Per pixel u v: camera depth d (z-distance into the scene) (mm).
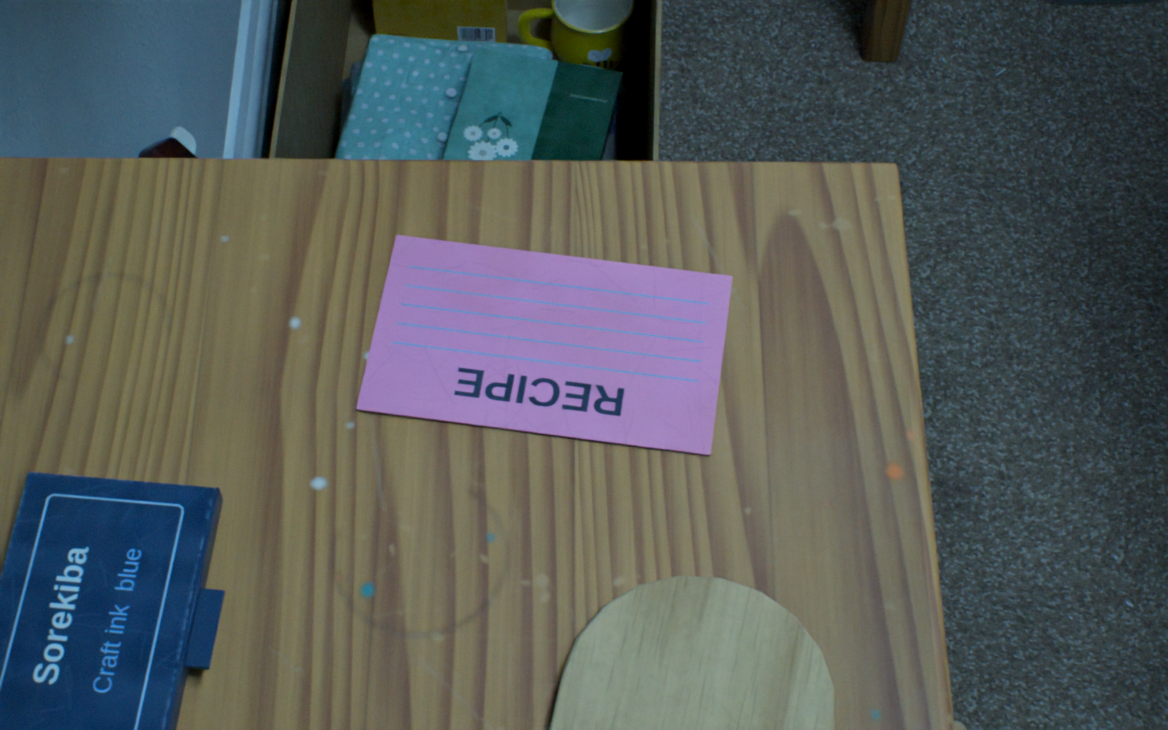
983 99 1942
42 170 758
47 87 1119
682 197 752
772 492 687
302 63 1692
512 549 675
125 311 725
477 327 719
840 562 673
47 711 628
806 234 743
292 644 657
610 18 1953
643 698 639
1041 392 1769
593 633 651
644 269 732
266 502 684
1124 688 1624
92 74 1225
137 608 646
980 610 1660
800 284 732
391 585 668
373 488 687
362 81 1797
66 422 700
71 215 747
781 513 683
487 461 693
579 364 711
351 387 708
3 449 695
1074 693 1622
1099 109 1936
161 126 1433
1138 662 1636
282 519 681
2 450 695
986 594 1667
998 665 1634
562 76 1772
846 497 686
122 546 658
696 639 650
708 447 693
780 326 722
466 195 752
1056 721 1609
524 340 716
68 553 657
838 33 1984
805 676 643
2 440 697
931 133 1920
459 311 722
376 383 706
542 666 653
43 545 658
